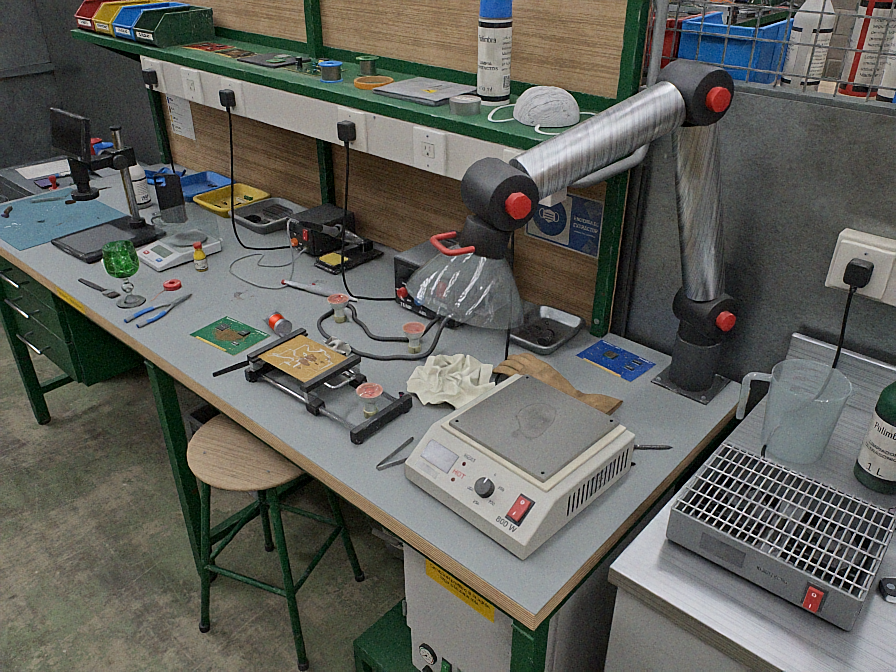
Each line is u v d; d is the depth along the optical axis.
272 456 1.669
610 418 1.226
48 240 2.104
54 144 1.954
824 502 1.030
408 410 1.412
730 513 1.063
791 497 1.112
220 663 1.844
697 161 1.188
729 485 1.132
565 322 1.691
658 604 0.987
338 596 2.021
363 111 1.573
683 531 1.030
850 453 1.230
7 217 2.246
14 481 2.416
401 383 1.493
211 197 2.357
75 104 3.167
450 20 1.626
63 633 1.919
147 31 2.048
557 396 1.280
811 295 1.350
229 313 1.742
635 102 1.104
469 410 1.245
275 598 2.015
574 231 1.615
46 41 3.122
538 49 1.505
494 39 1.437
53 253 2.033
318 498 2.349
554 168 1.063
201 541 1.788
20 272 2.203
